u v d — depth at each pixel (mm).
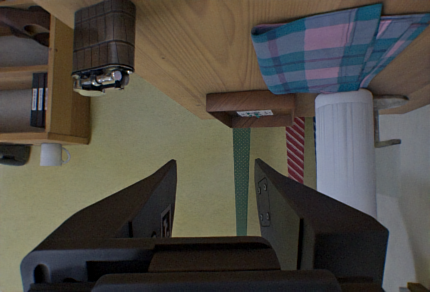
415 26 221
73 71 202
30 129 1275
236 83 388
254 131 1113
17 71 1053
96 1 194
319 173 426
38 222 1242
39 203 1248
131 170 1187
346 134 395
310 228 75
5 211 1274
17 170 1279
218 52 282
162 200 114
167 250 66
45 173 1254
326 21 214
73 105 1129
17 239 1253
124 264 67
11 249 1254
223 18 217
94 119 1234
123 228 75
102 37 191
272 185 109
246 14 211
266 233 121
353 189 388
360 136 393
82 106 1185
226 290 54
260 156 1102
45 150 1105
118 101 1221
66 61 1092
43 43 1216
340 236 72
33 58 1300
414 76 357
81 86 201
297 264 83
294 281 54
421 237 564
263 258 63
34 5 1081
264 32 235
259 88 413
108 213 82
